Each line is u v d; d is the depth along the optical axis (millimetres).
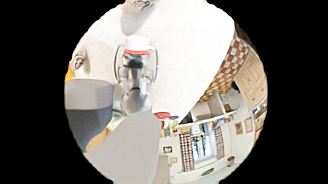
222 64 902
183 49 69
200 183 569
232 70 997
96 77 81
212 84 1414
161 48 67
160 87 129
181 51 71
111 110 72
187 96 171
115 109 215
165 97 165
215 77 1204
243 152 515
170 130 827
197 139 1788
